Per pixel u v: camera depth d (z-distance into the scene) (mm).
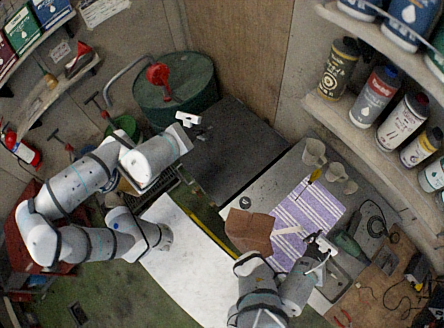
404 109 394
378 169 509
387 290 678
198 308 828
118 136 544
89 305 1232
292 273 549
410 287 666
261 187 927
